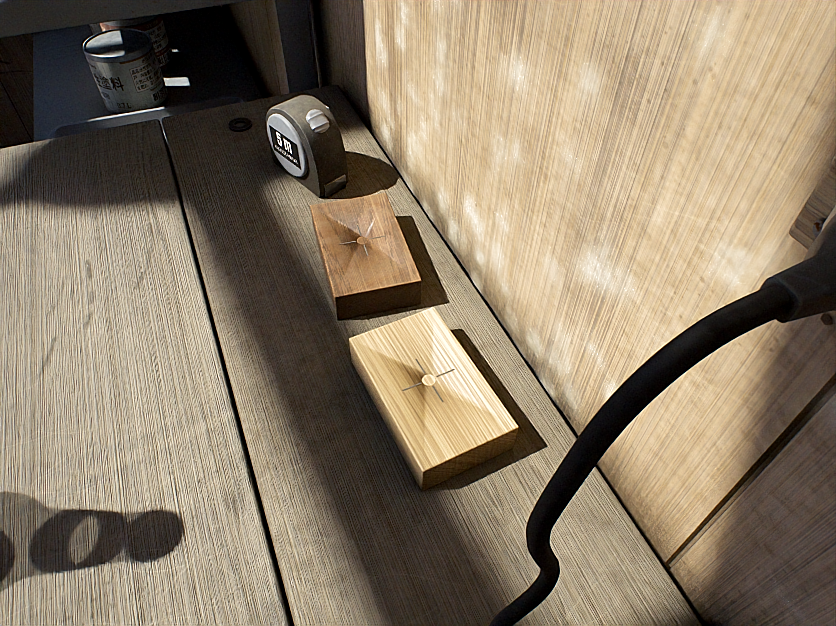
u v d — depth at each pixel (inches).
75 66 47.04
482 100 14.03
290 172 20.09
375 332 14.80
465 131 15.36
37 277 17.29
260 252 18.07
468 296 16.94
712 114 8.09
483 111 14.14
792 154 7.18
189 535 12.38
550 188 12.39
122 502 12.84
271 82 42.15
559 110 11.31
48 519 12.57
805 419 8.26
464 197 16.62
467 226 17.01
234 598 11.58
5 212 19.21
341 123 22.90
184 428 14.05
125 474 13.26
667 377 3.90
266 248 18.19
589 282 12.05
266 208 19.46
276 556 12.19
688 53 8.17
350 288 15.79
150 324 16.15
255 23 41.32
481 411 13.32
